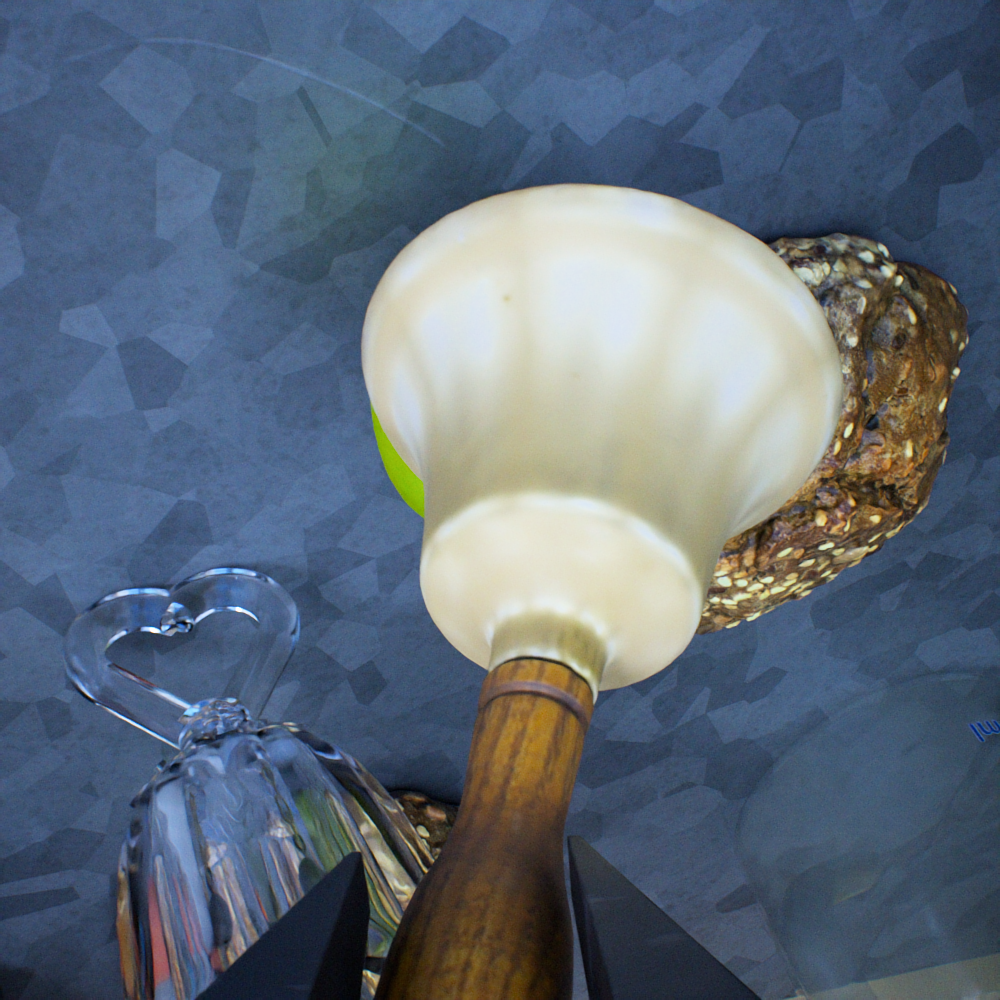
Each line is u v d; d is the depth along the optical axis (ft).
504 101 1.369
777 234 1.549
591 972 0.828
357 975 0.858
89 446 1.449
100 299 1.363
